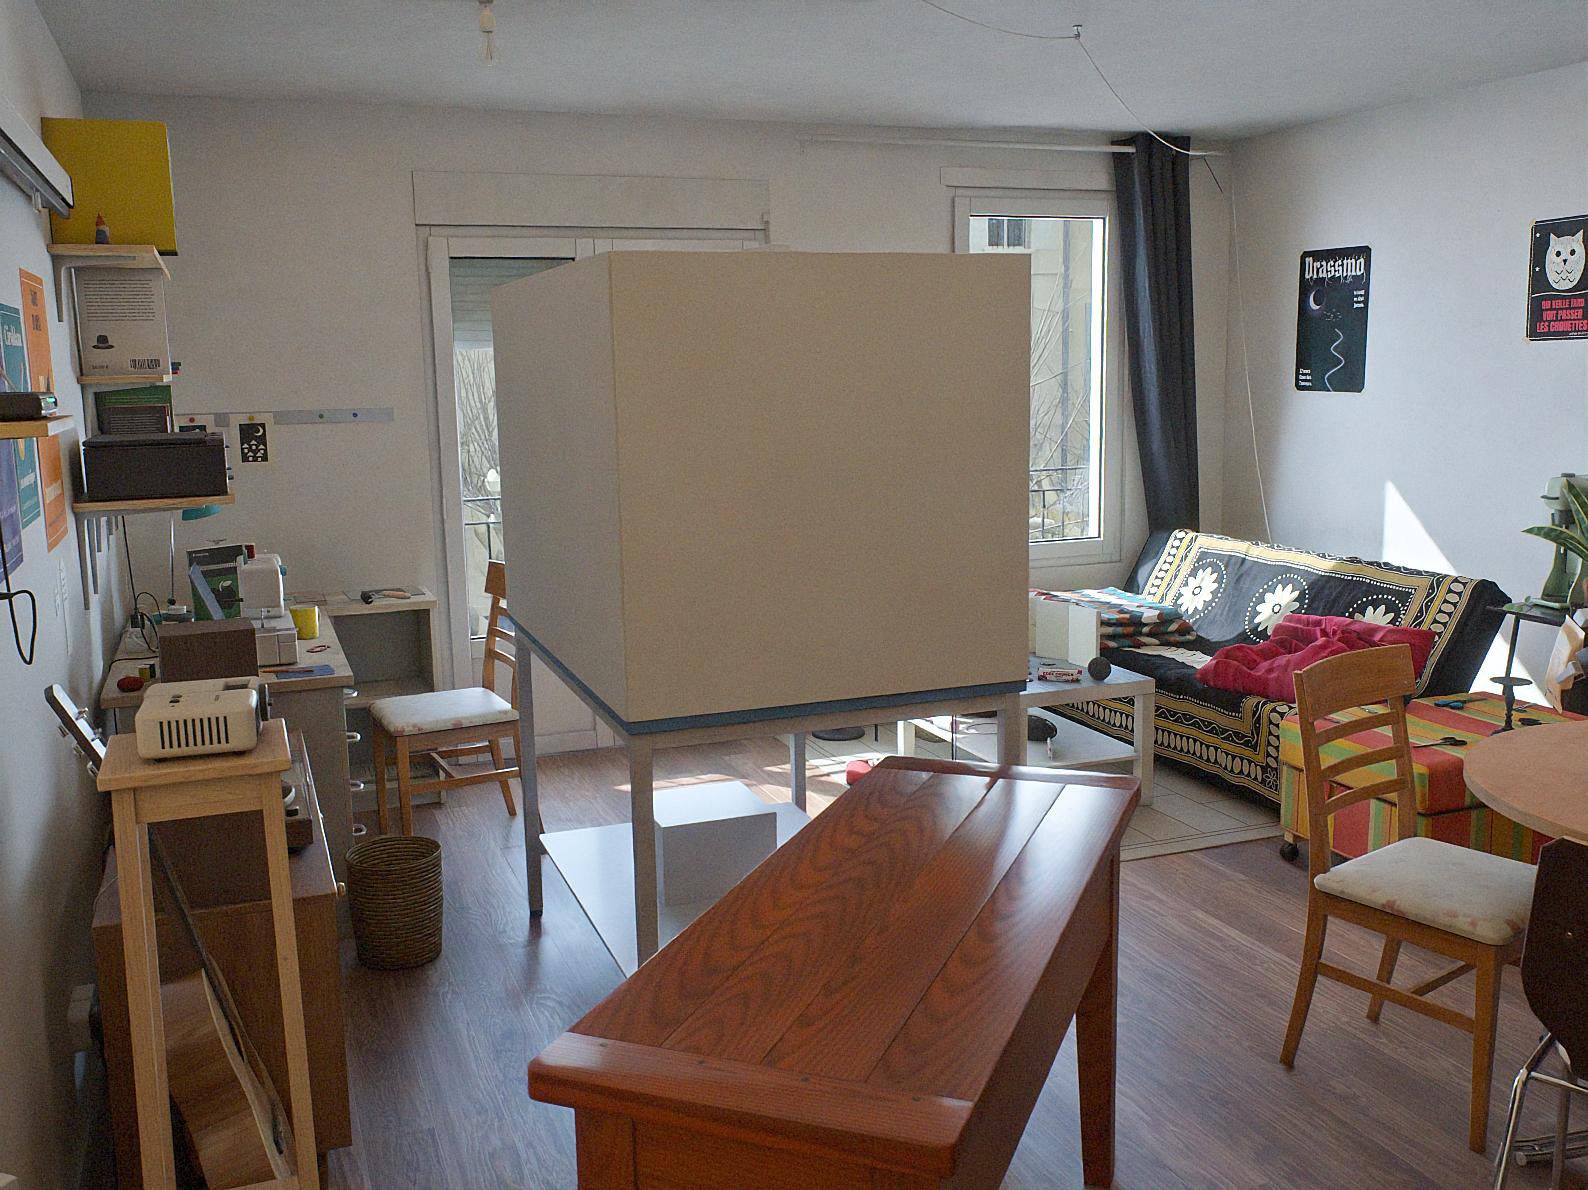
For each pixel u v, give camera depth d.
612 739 5.902
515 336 3.560
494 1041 3.369
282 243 5.175
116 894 2.631
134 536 5.137
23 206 3.123
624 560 2.706
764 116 5.654
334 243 5.238
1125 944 3.850
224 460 3.710
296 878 2.695
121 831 1.910
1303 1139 2.884
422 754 4.890
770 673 2.844
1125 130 6.191
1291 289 6.281
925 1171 1.455
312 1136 2.055
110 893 2.637
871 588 2.894
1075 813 2.476
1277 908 4.078
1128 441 6.595
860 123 5.868
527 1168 2.835
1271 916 4.021
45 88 3.770
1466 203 5.372
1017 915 2.031
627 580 2.714
